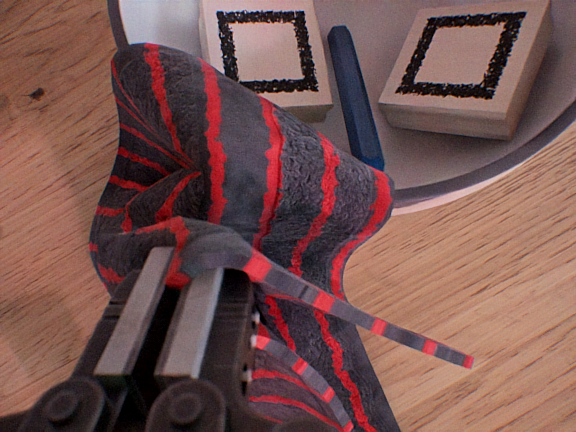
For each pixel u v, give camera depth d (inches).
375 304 8.97
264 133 5.90
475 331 8.72
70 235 9.78
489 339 8.67
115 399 2.88
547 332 8.60
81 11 10.85
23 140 10.31
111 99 10.32
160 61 6.65
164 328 3.50
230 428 2.65
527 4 7.59
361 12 9.90
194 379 2.73
